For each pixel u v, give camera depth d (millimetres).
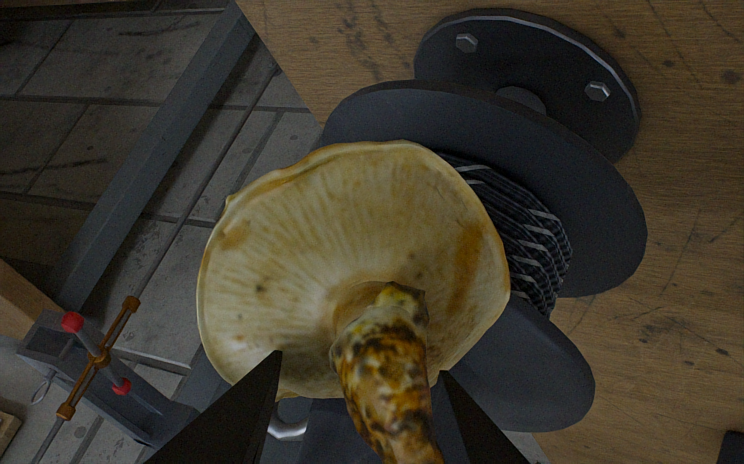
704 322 501
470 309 189
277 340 180
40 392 1284
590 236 358
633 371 588
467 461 158
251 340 184
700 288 475
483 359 320
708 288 472
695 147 387
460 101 324
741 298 467
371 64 432
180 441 151
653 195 426
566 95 384
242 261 184
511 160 337
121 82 1672
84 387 805
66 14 1924
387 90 337
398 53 417
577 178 332
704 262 454
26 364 1331
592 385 322
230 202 186
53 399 1265
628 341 556
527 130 322
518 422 366
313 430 323
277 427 351
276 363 176
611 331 555
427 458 155
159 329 1255
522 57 376
